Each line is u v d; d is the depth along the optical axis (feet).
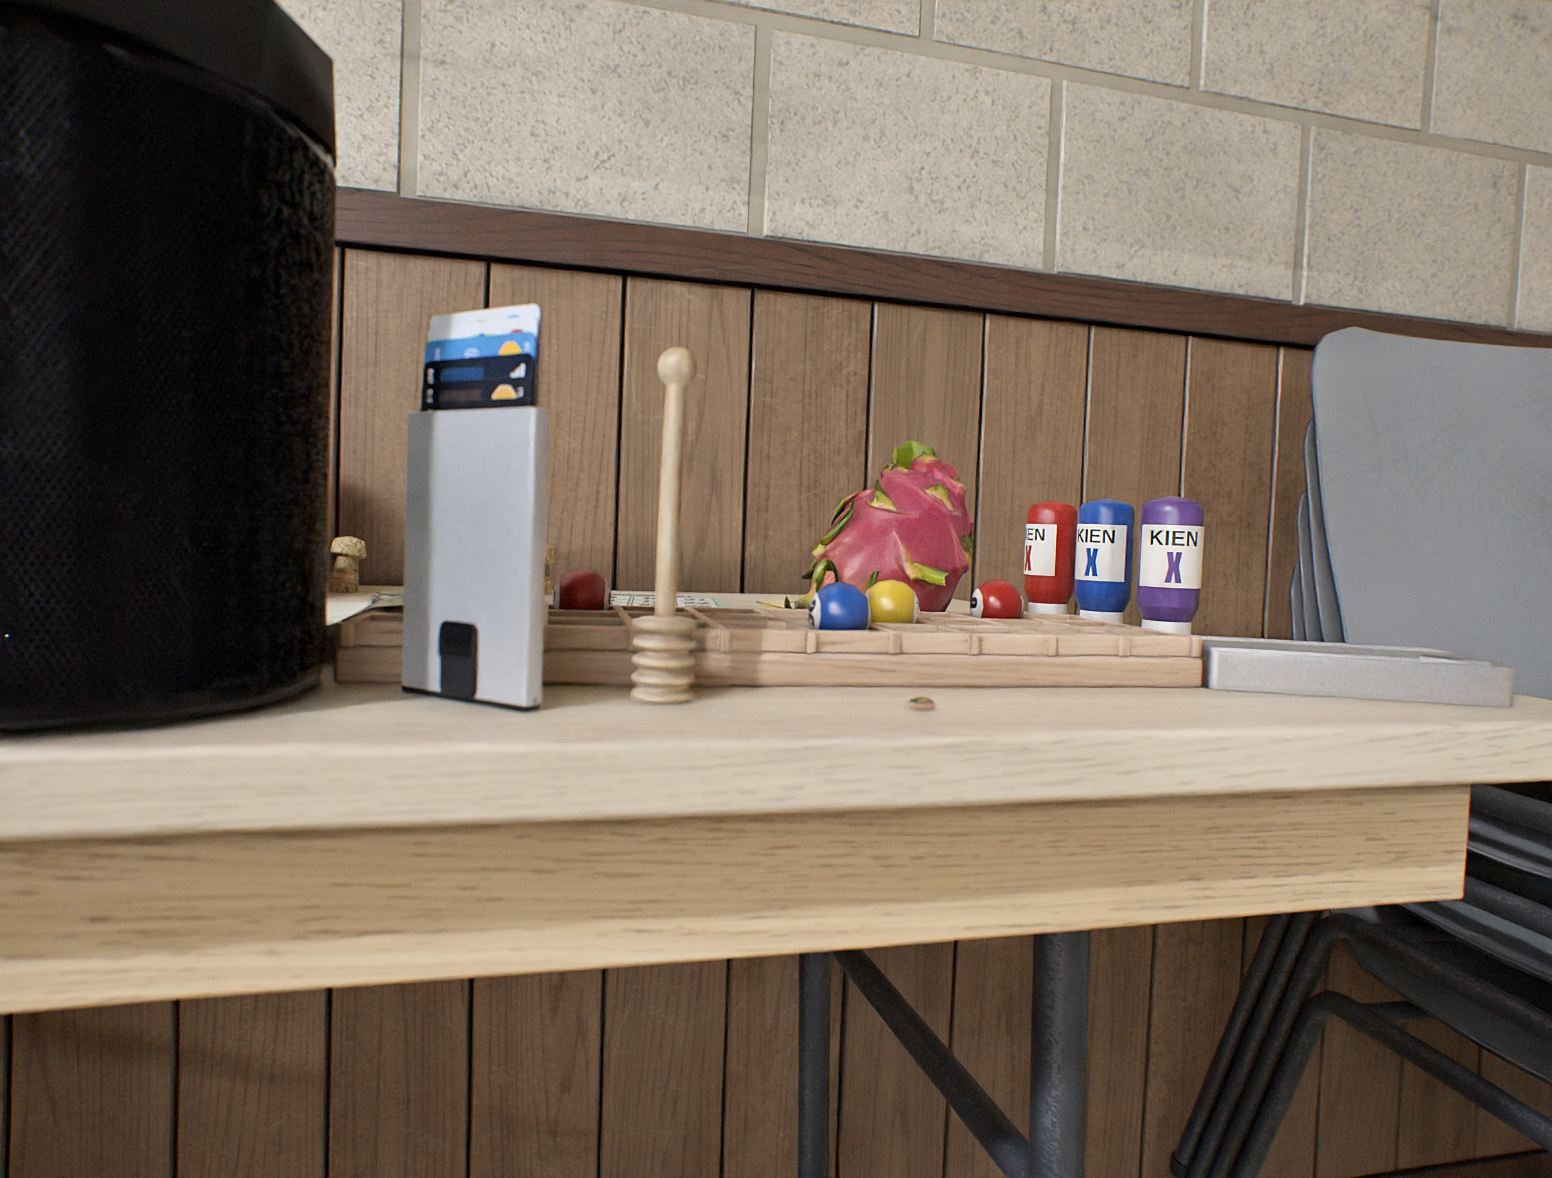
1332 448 2.891
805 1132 2.564
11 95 0.717
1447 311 3.641
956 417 3.113
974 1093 1.697
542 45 2.755
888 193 3.045
